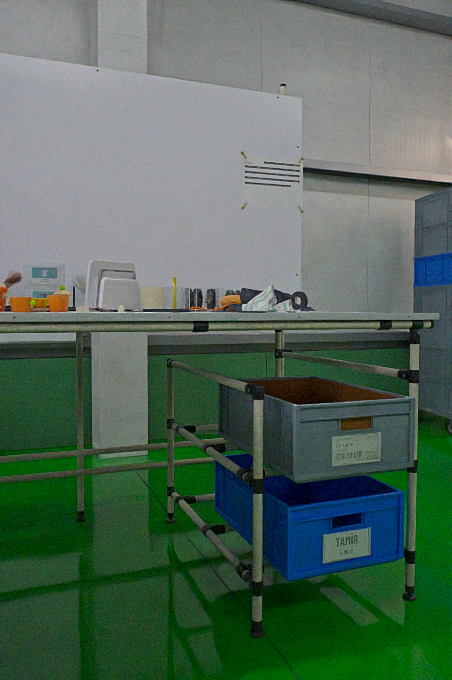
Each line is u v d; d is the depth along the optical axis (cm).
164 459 350.2
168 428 244.1
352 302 471.2
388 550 172.2
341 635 161.1
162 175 252.7
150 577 196.0
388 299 483.9
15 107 229.8
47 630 163.1
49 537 229.9
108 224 245.1
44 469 327.3
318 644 156.8
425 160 491.7
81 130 239.4
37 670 144.9
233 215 265.5
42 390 374.6
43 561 208.0
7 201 230.2
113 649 154.2
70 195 239.0
